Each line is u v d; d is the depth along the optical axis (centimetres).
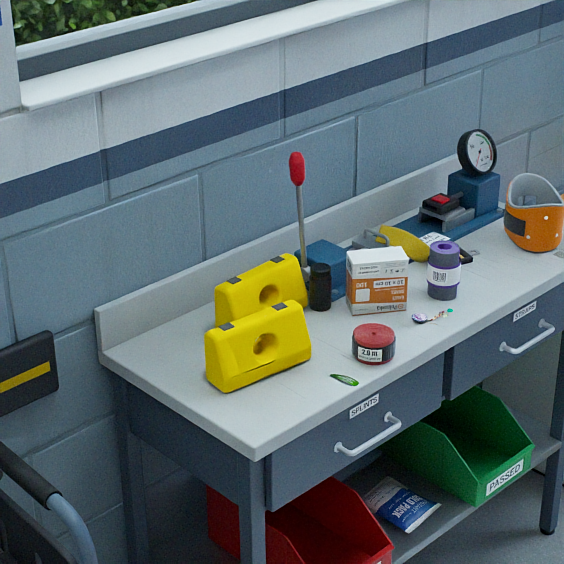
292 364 222.3
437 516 268.4
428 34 269.6
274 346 220.1
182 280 237.2
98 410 236.3
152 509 257.9
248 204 246.7
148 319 234.2
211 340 212.9
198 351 228.7
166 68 216.4
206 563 255.2
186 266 240.0
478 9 279.7
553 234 262.4
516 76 300.4
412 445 280.0
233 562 255.4
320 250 249.3
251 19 242.2
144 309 232.5
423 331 234.8
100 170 216.0
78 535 174.4
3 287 209.7
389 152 274.1
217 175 237.6
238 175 241.8
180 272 238.0
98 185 216.8
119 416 236.4
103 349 228.4
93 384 233.0
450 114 285.9
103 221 220.6
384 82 264.5
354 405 221.7
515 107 304.8
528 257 262.4
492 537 307.0
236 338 214.3
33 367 217.3
